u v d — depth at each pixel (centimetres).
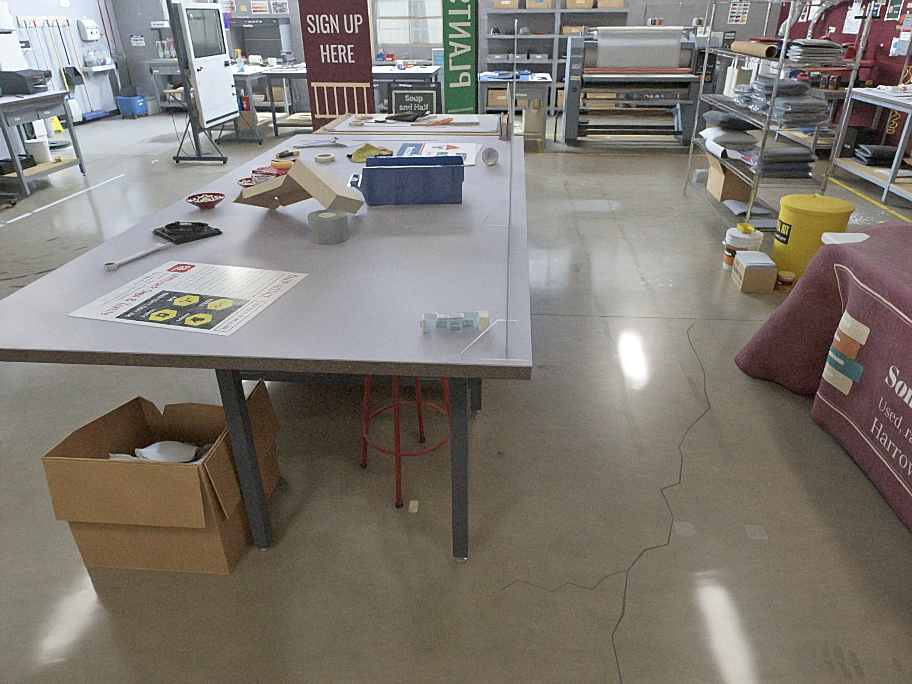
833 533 219.6
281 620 189.6
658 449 262.1
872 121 757.9
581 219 551.1
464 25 691.3
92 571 206.6
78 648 181.6
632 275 434.1
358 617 190.3
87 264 206.9
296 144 392.5
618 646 181.1
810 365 290.1
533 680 172.1
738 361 323.0
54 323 167.6
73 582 202.7
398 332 161.7
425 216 253.0
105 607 194.1
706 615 190.2
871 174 608.9
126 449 228.3
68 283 192.4
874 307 236.6
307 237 230.3
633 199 608.2
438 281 192.1
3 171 626.7
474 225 242.0
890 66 724.9
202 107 746.8
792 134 816.8
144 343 157.2
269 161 348.2
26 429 277.5
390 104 744.6
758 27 1048.3
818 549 213.1
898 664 175.6
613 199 608.6
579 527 222.9
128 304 178.0
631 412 286.4
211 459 187.7
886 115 729.8
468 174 317.6
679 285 417.9
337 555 212.1
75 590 199.9
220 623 188.8
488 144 388.6
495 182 302.4
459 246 220.5
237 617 190.6
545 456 258.5
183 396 300.6
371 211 259.8
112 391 305.0
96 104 1075.6
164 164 761.8
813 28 890.1
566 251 478.1
